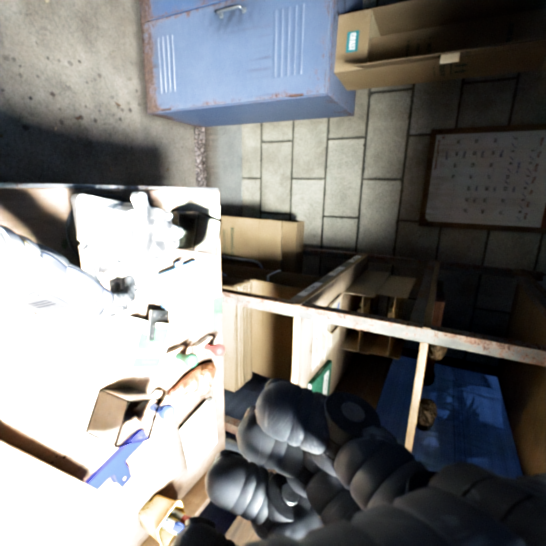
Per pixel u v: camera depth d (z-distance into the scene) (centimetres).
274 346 130.8
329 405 8.2
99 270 49.7
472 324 164.7
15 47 115.5
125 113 156.7
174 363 77.2
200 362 86.1
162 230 51.9
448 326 169.9
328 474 8.7
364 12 121.3
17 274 26.7
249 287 126.3
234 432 110.9
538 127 136.1
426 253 166.7
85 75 137.9
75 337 54.6
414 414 81.7
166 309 70.0
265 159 193.8
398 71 124.4
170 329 70.6
